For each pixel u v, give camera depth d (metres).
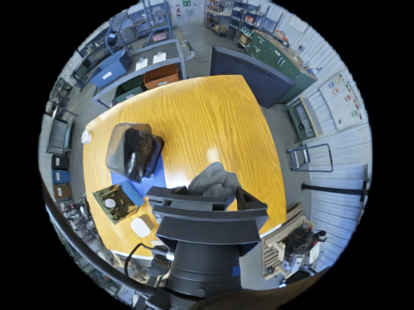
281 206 0.458
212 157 0.479
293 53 0.626
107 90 0.442
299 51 0.595
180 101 0.513
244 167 0.479
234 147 0.490
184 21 1.795
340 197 0.573
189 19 1.728
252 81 1.030
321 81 0.576
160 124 0.490
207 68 1.512
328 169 0.883
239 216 0.062
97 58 1.459
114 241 0.369
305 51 0.492
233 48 1.710
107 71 0.353
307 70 0.580
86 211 0.657
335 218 0.569
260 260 1.071
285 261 0.717
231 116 0.513
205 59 1.561
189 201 0.081
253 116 0.521
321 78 0.545
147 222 0.384
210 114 0.509
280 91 0.946
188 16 1.543
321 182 1.037
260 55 1.041
